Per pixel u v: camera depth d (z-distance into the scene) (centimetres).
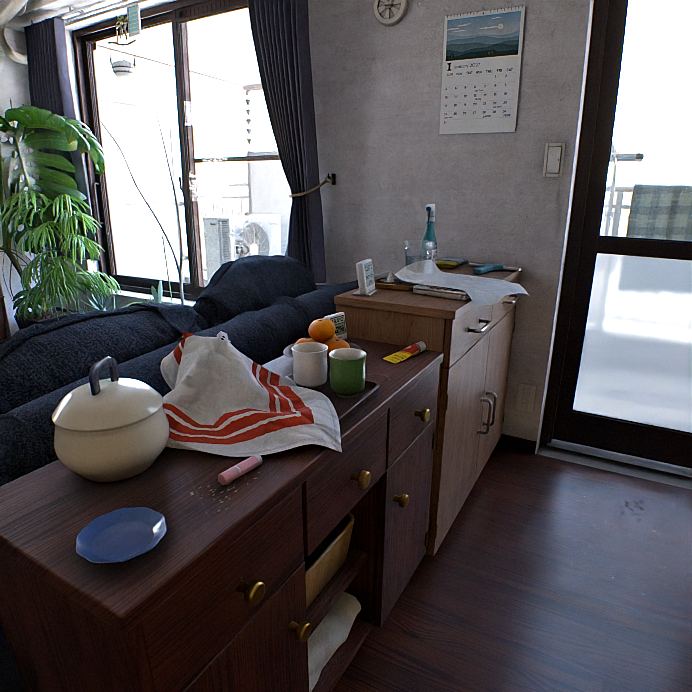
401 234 215.1
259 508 61.2
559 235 184.4
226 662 60.7
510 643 120.7
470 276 167.0
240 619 62.1
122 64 248.6
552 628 124.8
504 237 194.4
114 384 66.2
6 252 291.9
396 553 114.4
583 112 179.9
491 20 174.8
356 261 229.3
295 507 70.0
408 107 198.7
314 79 215.0
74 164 283.4
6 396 93.4
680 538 157.6
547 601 133.6
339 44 205.2
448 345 122.9
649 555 150.3
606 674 111.5
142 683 48.3
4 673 84.6
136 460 63.4
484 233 197.8
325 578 95.9
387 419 97.0
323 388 96.1
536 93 175.0
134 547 52.2
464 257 204.4
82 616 50.3
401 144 204.3
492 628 125.2
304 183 217.0
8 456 74.5
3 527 55.4
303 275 182.2
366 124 209.2
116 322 116.3
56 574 48.9
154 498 62.0
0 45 274.4
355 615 107.8
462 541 157.9
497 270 182.0
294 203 220.4
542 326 196.5
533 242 189.6
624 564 146.8
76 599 47.8
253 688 67.4
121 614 44.4
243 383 81.4
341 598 109.3
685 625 124.2
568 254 196.0
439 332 122.9
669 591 135.8
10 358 96.1
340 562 101.3
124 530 54.8
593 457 212.6
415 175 205.0
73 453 61.0
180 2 247.1
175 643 51.8
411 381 103.0
